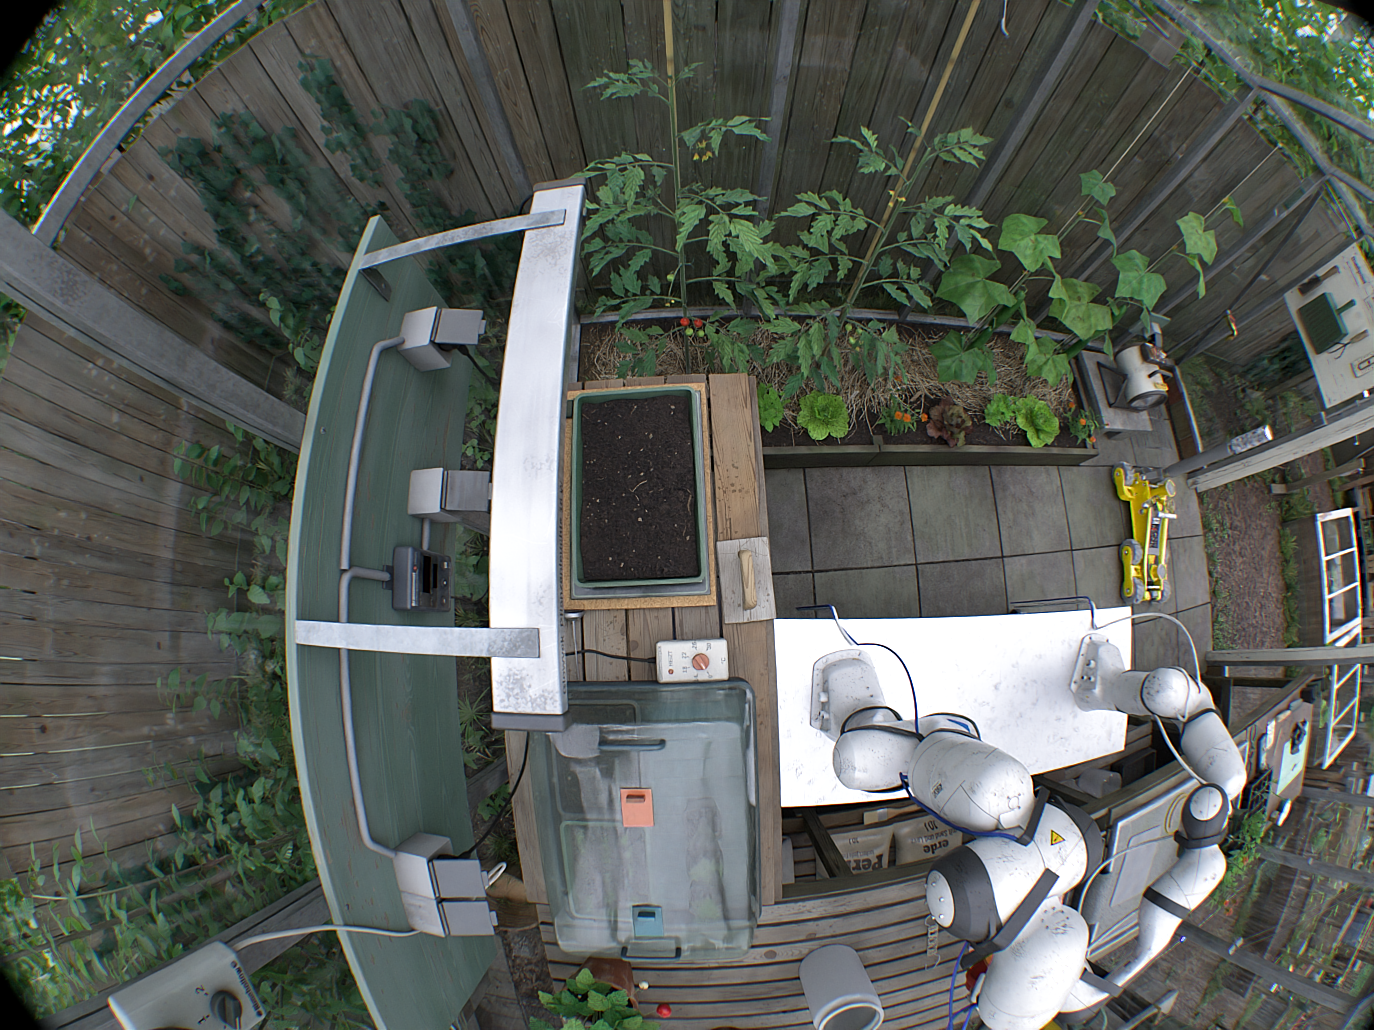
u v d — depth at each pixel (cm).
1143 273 88.3
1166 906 36.9
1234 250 86.4
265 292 128.1
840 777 66.3
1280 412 178.0
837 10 66.3
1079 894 80.2
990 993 27.6
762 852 82.3
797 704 101.8
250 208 87.8
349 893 32.4
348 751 39.3
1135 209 93.6
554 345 41.1
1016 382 173.3
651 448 89.9
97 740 59.9
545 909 78.8
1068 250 140.6
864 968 75.6
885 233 98.3
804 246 161.6
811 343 127.3
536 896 79.4
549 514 38.1
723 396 99.9
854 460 173.9
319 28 44.9
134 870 51.8
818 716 100.6
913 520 177.0
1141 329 153.9
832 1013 55.9
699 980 75.4
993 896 31.2
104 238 53.5
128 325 15.3
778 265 112.9
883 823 129.8
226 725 132.7
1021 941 27.7
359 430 46.3
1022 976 25.1
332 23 45.5
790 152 116.0
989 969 30.1
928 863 86.0
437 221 124.7
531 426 39.6
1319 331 72.9
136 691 86.0
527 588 37.0
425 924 40.3
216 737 124.5
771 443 167.4
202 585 132.7
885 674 103.0
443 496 59.8
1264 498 182.3
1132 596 162.0
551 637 36.3
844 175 124.2
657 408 91.7
